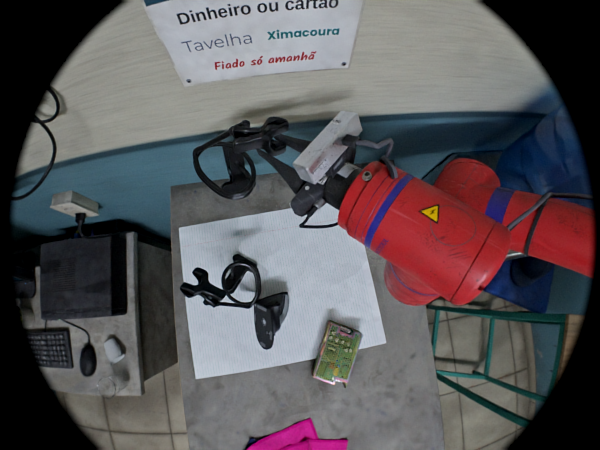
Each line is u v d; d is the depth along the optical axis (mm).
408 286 323
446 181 393
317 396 593
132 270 840
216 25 282
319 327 626
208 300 482
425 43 344
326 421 581
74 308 722
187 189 693
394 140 619
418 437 573
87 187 614
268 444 560
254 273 558
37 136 383
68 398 1380
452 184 382
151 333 922
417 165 782
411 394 596
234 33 297
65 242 765
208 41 301
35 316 792
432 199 253
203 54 319
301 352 613
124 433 1360
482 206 346
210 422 574
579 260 257
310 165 259
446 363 1495
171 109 415
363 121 529
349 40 329
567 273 1187
